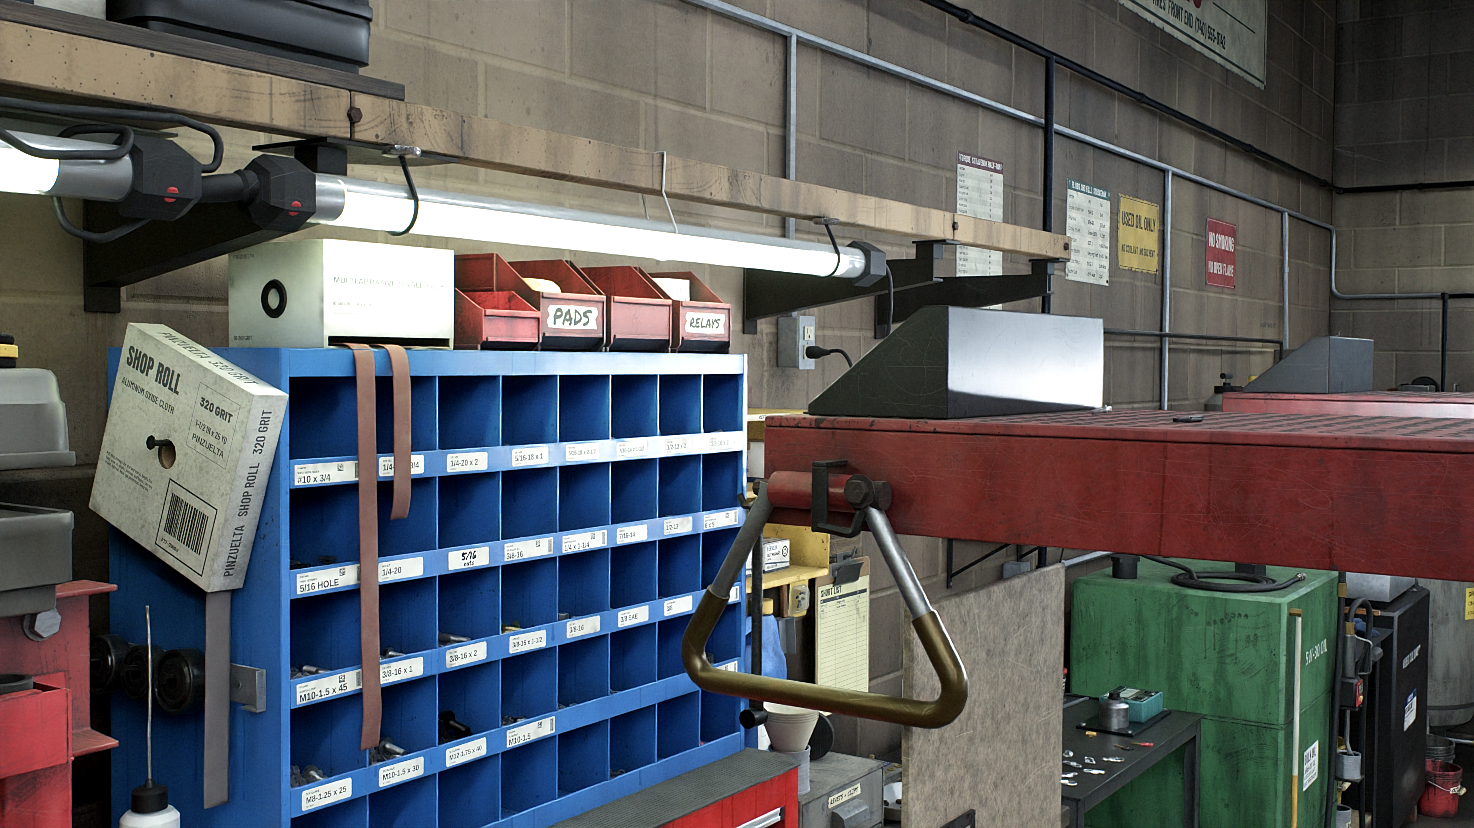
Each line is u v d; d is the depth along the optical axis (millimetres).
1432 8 6858
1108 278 4573
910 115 3427
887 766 3164
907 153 3425
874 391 1483
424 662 1645
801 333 2937
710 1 2705
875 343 3317
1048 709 1748
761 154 2904
